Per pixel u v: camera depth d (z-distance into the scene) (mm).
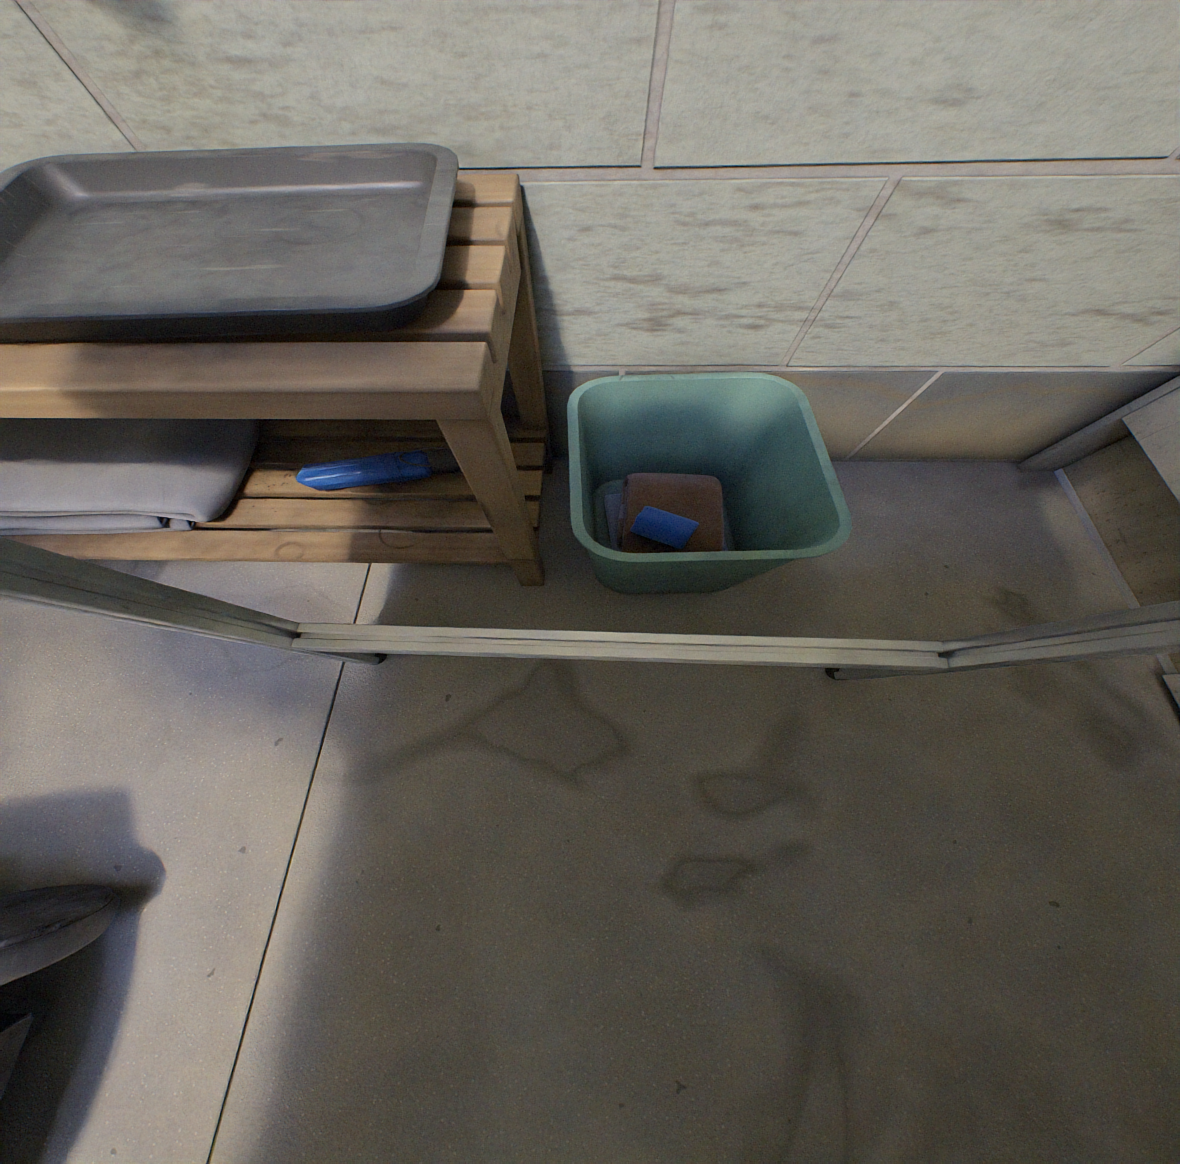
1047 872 515
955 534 717
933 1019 462
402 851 538
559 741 590
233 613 362
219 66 310
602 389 567
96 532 587
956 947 487
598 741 589
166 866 536
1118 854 522
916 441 723
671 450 695
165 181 338
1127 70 302
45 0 283
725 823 544
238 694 627
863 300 476
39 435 564
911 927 496
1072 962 479
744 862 526
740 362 566
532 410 615
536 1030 464
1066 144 342
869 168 361
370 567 718
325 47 300
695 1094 441
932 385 598
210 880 529
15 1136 438
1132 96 315
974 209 387
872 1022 462
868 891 511
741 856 529
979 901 505
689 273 451
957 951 486
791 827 541
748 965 484
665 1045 457
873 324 505
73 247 319
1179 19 279
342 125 341
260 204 340
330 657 542
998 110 324
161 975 491
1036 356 545
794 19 283
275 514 602
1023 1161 417
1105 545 689
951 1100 435
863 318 497
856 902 507
